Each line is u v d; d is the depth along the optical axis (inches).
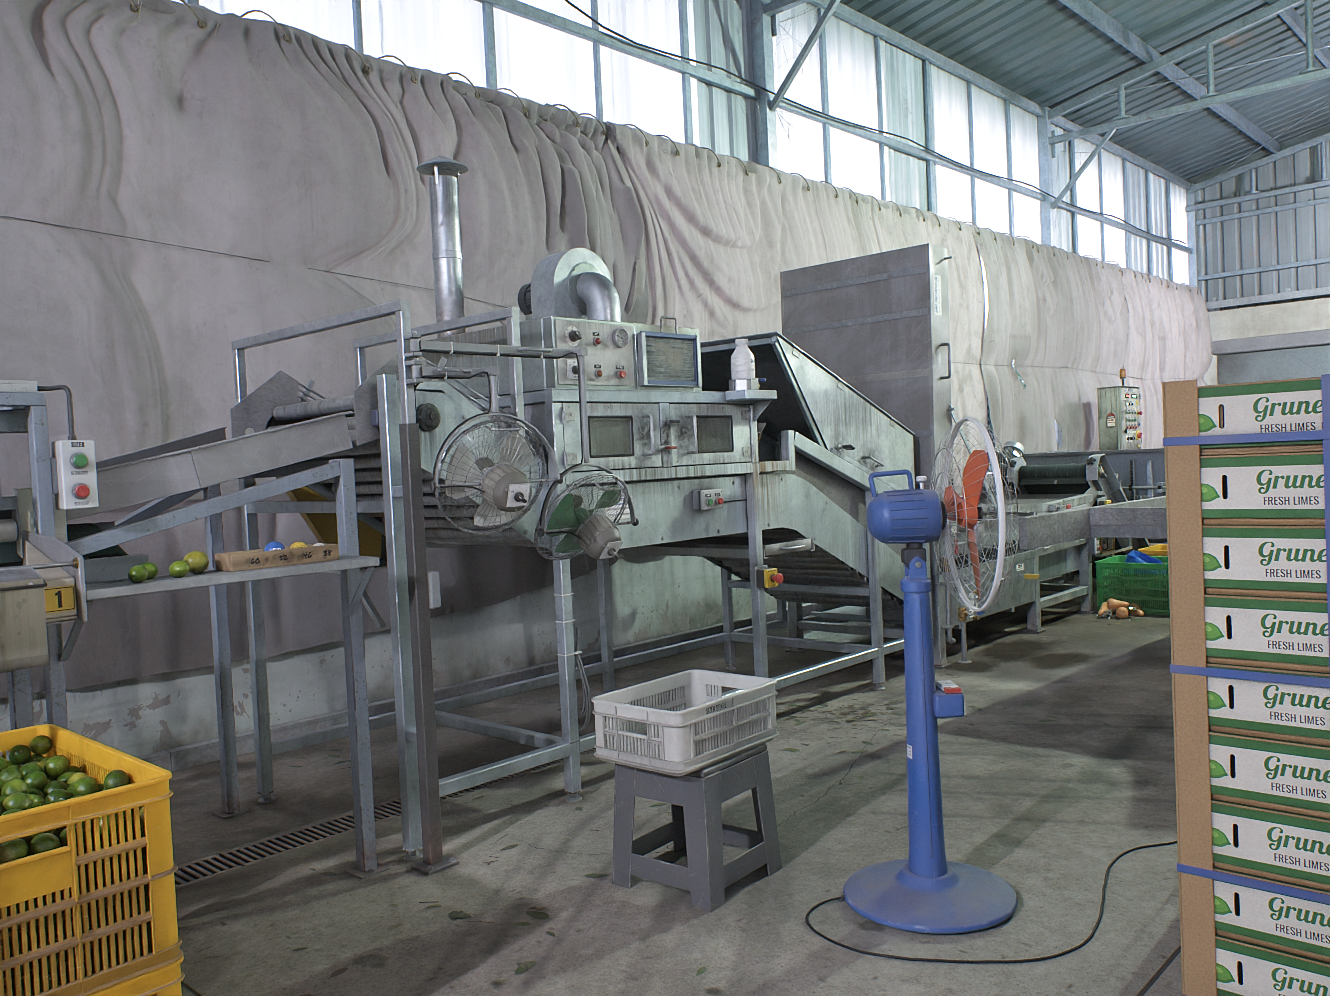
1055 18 334.06
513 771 124.26
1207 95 354.41
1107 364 424.62
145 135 152.86
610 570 222.95
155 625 153.02
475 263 193.21
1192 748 69.18
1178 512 68.95
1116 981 81.61
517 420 114.56
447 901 102.87
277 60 164.94
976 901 93.52
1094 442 412.09
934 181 337.32
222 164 160.02
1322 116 473.76
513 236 197.39
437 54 198.15
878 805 124.61
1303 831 65.22
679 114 247.57
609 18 230.93
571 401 131.86
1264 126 473.24
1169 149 478.90
